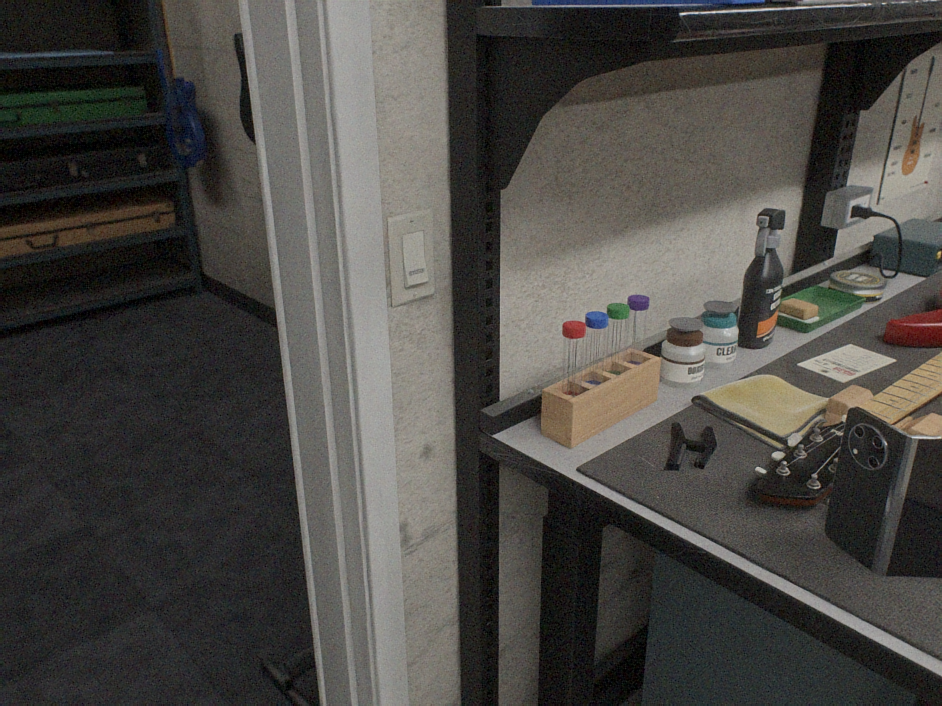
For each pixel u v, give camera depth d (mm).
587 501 991
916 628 758
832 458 957
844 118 1577
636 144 1262
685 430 1102
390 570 1150
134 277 4318
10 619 2086
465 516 1208
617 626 1696
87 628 2050
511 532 1344
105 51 3910
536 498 1364
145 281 4255
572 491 1007
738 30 788
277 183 1009
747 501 947
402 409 1092
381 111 930
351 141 900
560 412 1065
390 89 929
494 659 1317
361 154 912
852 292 1552
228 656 1953
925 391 1083
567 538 1201
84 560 2297
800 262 1717
